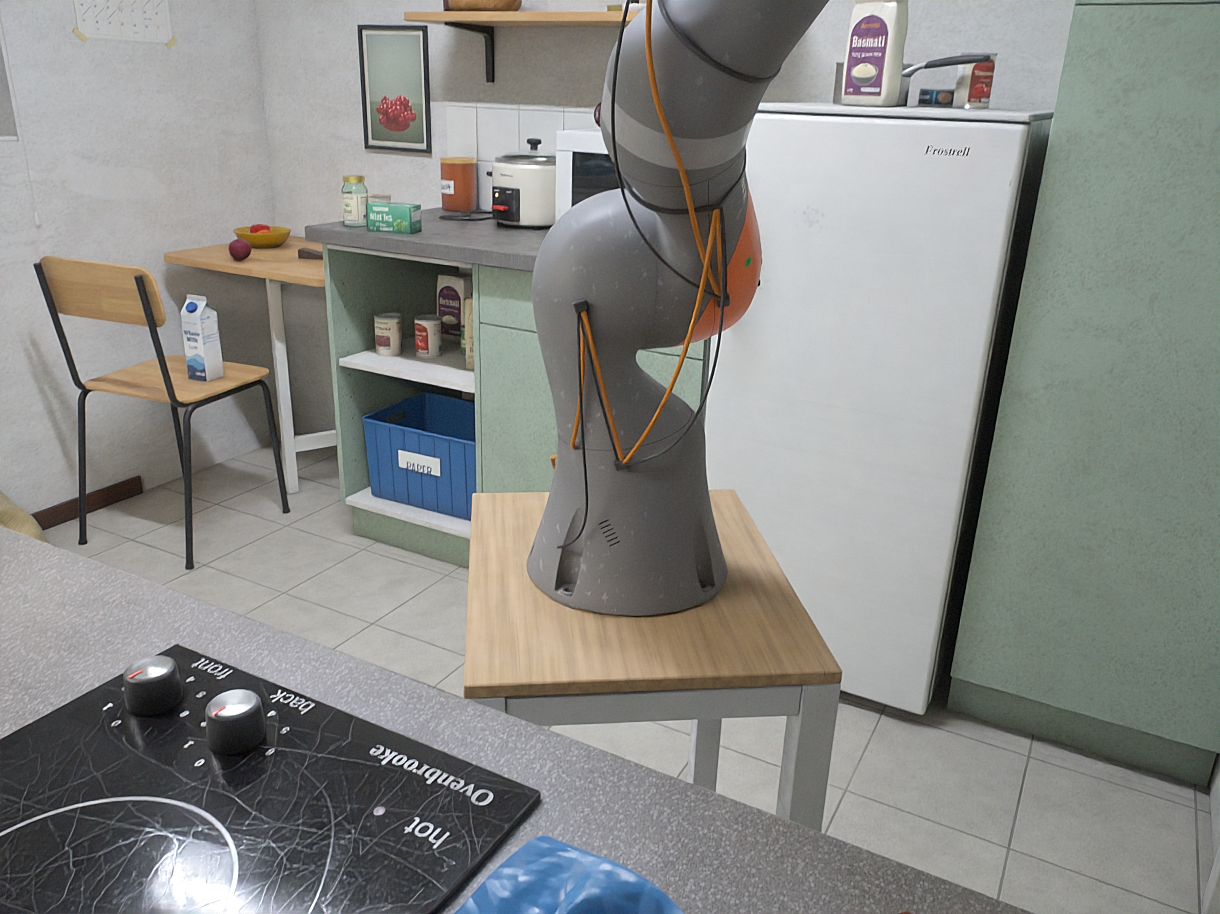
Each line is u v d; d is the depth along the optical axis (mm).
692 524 1092
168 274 3072
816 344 1942
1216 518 1739
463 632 2403
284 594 2552
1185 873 1735
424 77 2916
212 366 2737
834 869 491
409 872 473
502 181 2552
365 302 2719
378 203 2450
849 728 2091
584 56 2670
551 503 1119
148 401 3098
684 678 965
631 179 879
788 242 1907
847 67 1946
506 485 2502
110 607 707
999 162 1688
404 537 2801
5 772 531
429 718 596
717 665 985
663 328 1007
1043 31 2142
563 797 534
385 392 2869
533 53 2740
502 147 2867
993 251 1735
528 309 2306
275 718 582
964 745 2050
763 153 1878
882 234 1817
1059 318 1762
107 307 2499
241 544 2814
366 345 2757
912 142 1745
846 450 1978
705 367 2152
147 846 484
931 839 1789
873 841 1779
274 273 2754
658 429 1043
